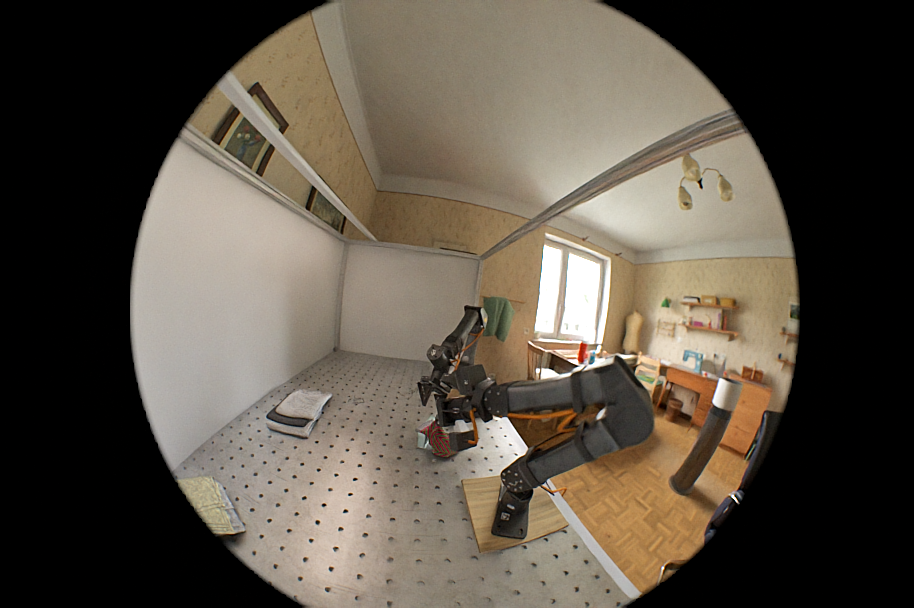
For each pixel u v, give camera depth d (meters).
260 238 0.396
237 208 0.252
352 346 1.208
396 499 0.289
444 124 1.061
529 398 0.290
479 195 2.040
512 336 2.257
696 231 1.157
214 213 0.169
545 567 0.119
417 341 1.292
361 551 0.130
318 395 0.592
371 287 1.205
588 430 0.211
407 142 1.276
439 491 0.339
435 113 0.943
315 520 0.153
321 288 0.917
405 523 0.229
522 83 0.598
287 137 0.382
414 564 0.133
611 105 0.513
